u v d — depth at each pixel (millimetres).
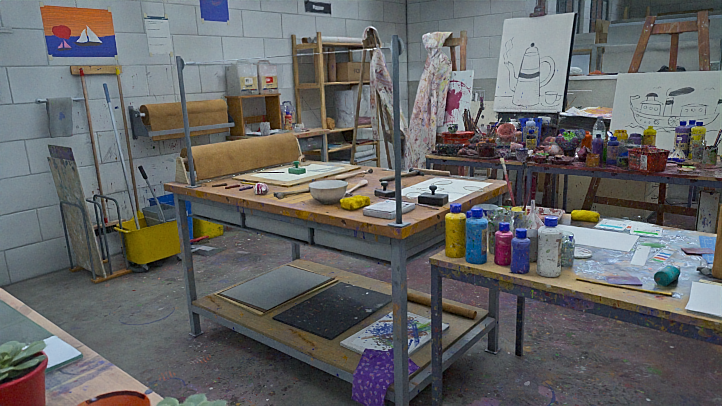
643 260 1682
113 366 967
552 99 4269
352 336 2317
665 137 3799
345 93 5695
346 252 2037
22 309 1232
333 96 6015
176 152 4555
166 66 4381
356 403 2205
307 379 2394
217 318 2650
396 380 1926
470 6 6320
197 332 2846
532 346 2603
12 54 3516
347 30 6056
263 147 2942
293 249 3368
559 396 2199
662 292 1428
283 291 2825
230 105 4837
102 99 4011
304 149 4968
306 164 2929
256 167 2909
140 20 4163
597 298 1443
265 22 5125
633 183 4311
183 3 4430
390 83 4294
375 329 2370
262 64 5162
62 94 3786
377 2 6416
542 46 4329
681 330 1328
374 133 4379
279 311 2630
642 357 2467
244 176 2695
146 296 3398
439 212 1907
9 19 3478
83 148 3945
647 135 3569
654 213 4833
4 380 772
